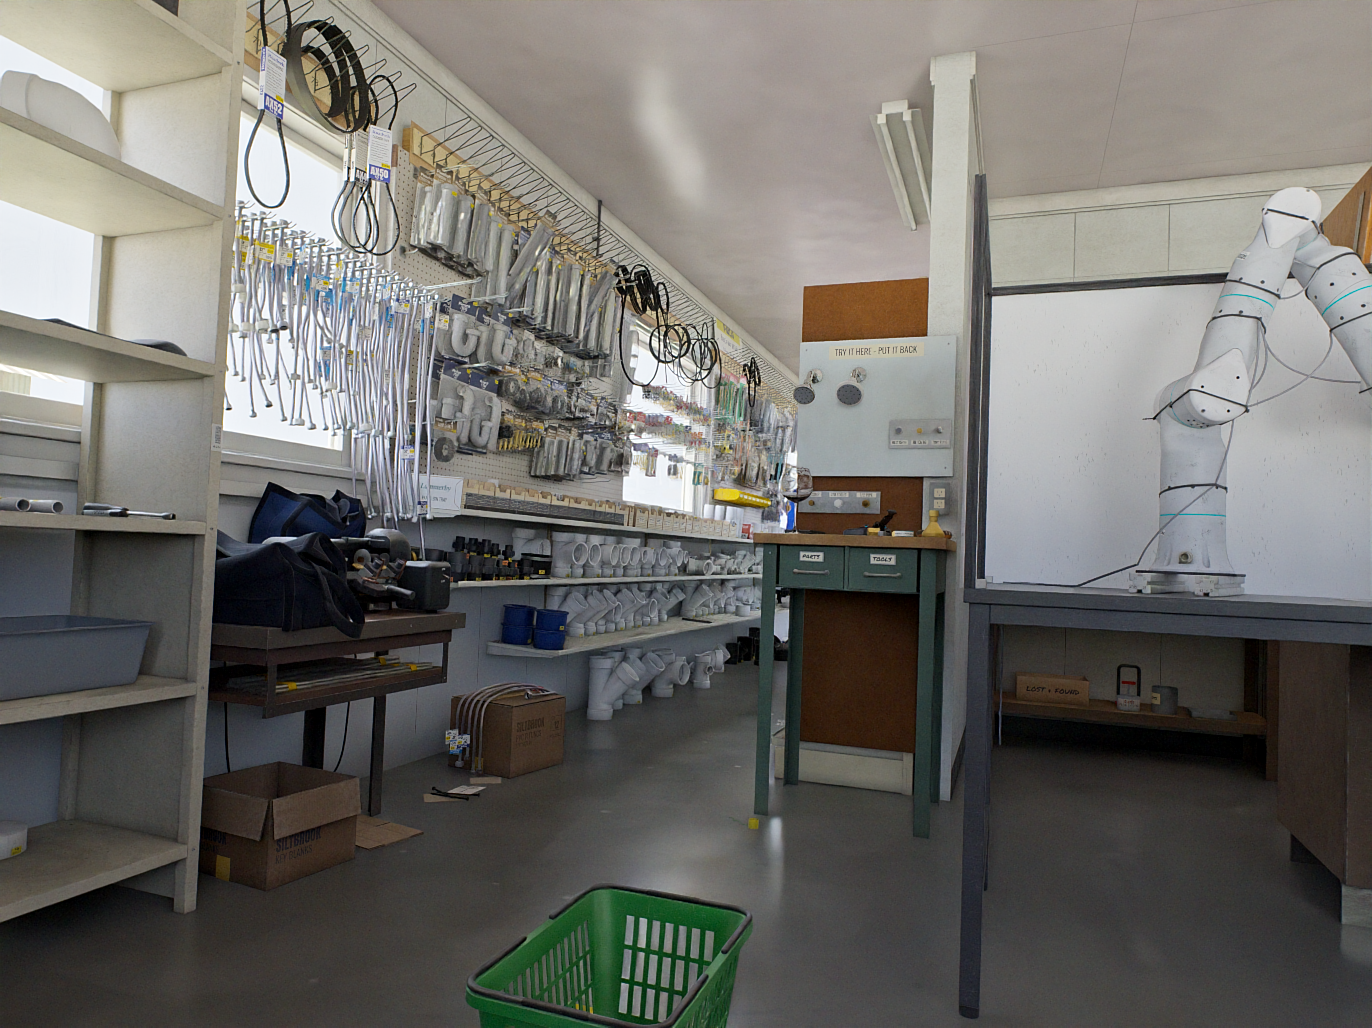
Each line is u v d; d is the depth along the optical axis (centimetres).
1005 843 266.3
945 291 320.5
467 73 349.7
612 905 155.9
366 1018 154.5
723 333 673.8
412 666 253.4
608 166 429.1
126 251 212.3
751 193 454.4
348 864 228.0
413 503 296.2
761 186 445.4
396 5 307.4
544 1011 114.4
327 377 273.3
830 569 282.0
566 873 227.6
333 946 181.5
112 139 187.4
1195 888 234.3
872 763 322.6
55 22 186.4
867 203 461.4
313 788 239.4
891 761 320.3
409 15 312.9
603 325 443.1
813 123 379.1
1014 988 174.7
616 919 155.2
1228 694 405.0
